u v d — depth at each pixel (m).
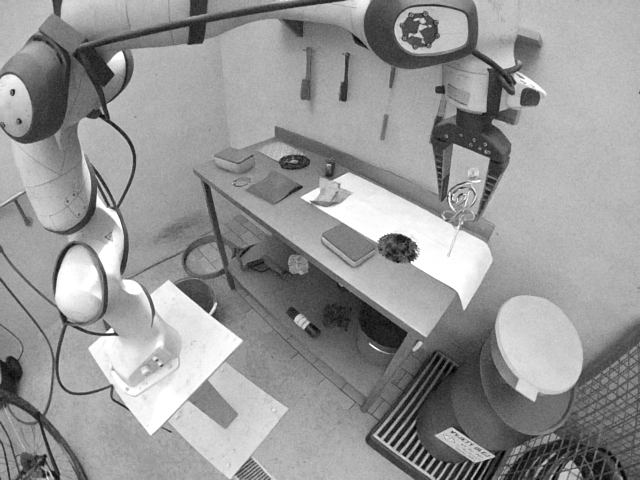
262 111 1.486
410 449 1.039
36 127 0.172
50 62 0.151
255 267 1.601
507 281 0.916
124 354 0.521
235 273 1.560
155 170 1.588
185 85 1.444
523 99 0.244
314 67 1.088
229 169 1.152
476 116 0.285
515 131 0.675
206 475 0.919
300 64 1.130
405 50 0.209
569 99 0.507
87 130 1.138
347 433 1.119
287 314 1.338
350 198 1.015
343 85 0.979
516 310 0.587
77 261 0.347
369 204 0.990
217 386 1.254
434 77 0.774
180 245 2.022
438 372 1.337
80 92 0.206
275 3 0.149
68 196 0.299
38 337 1.270
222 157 1.137
